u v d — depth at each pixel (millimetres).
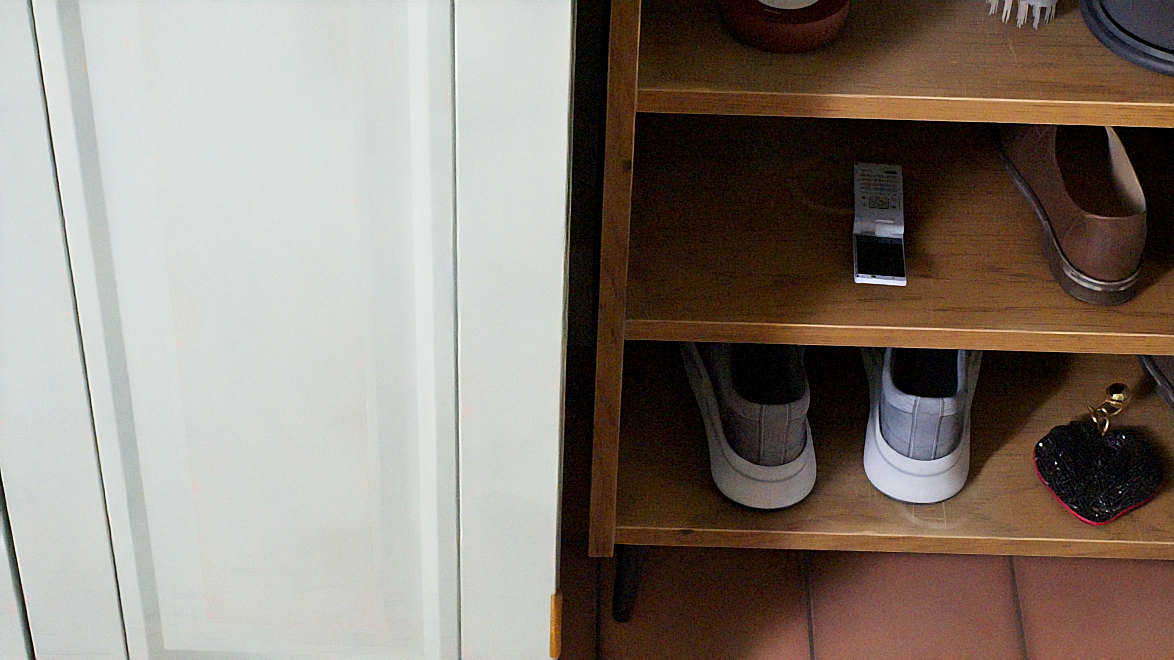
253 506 1514
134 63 1291
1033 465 1826
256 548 1540
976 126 1801
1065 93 1515
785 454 1759
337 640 1601
